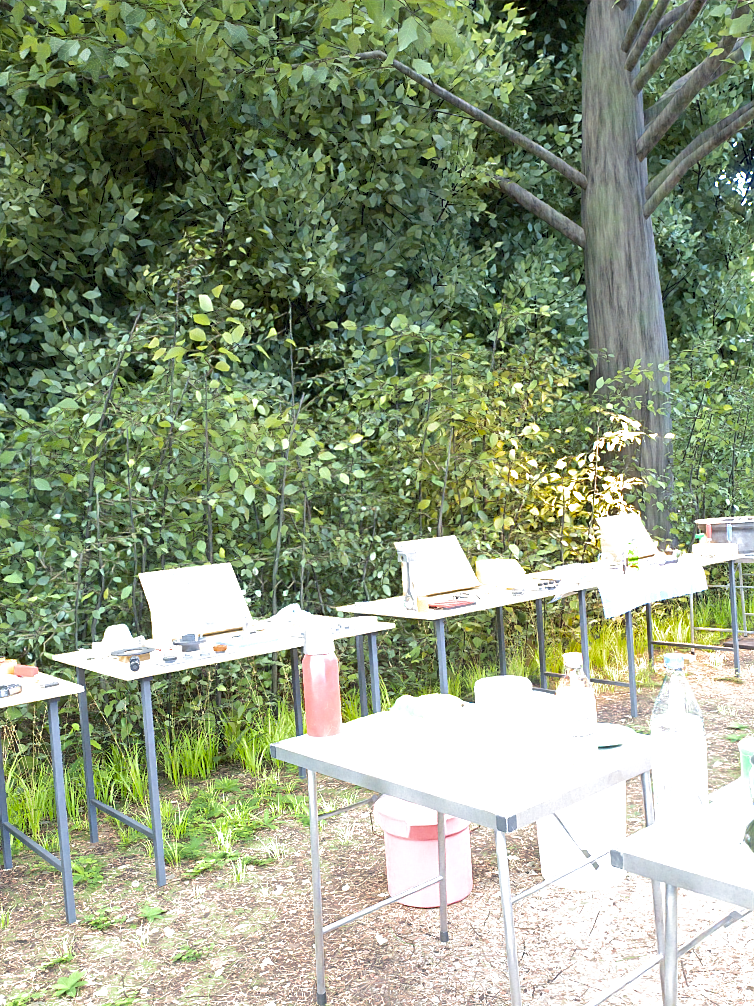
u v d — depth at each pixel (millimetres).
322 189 7840
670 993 1514
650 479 6971
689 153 7125
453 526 6554
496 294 10805
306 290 6672
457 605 4121
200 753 4435
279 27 7881
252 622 3932
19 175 6711
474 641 5661
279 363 7524
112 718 4576
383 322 7609
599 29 7298
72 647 4567
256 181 6862
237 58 7017
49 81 6470
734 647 5607
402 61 7714
